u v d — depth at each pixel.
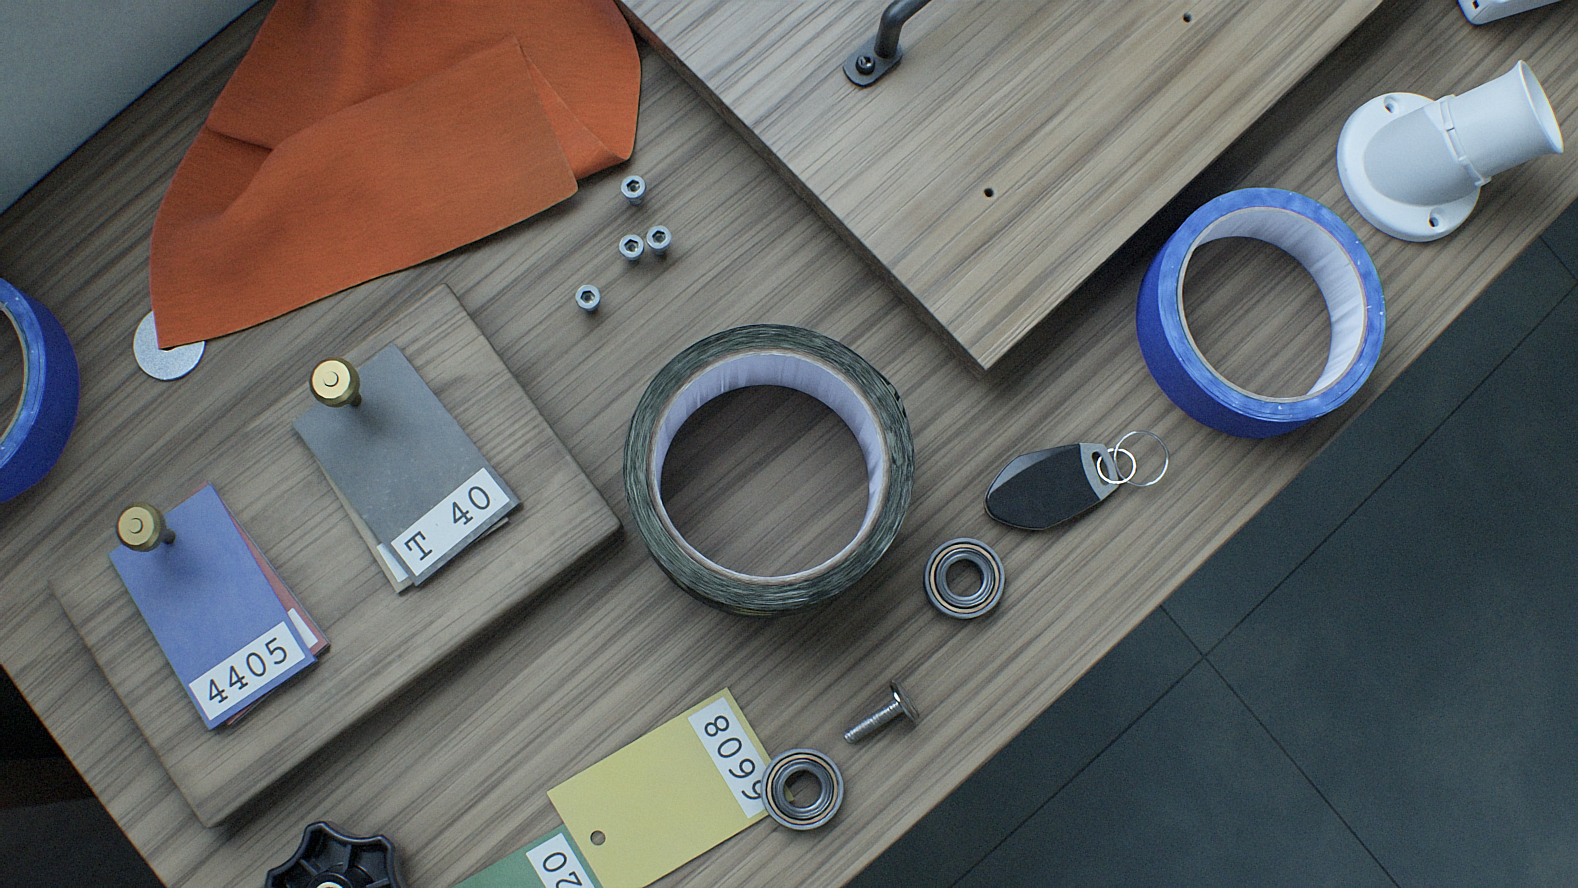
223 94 0.610
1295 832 1.335
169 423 0.596
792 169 0.589
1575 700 1.361
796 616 0.593
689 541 0.596
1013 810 1.331
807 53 0.596
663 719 0.585
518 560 0.572
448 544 0.567
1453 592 1.373
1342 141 0.625
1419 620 1.368
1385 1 0.627
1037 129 0.595
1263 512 1.379
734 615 0.592
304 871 0.565
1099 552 0.600
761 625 0.592
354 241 0.606
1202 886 1.325
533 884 0.572
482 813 0.577
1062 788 1.335
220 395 0.598
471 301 0.607
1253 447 0.609
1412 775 1.346
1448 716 1.355
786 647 0.591
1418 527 1.382
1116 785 1.337
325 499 0.573
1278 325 0.617
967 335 0.581
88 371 0.598
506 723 0.583
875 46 0.590
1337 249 0.588
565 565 0.574
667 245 0.598
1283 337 0.616
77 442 0.593
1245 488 0.606
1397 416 1.397
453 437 0.574
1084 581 0.598
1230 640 1.360
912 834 1.325
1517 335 1.415
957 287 0.583
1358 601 1.369
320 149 0.590
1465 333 1.413
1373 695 1.356
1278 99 0.601
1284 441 0.609
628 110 0.620
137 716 0.558
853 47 0.597
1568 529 1.387
